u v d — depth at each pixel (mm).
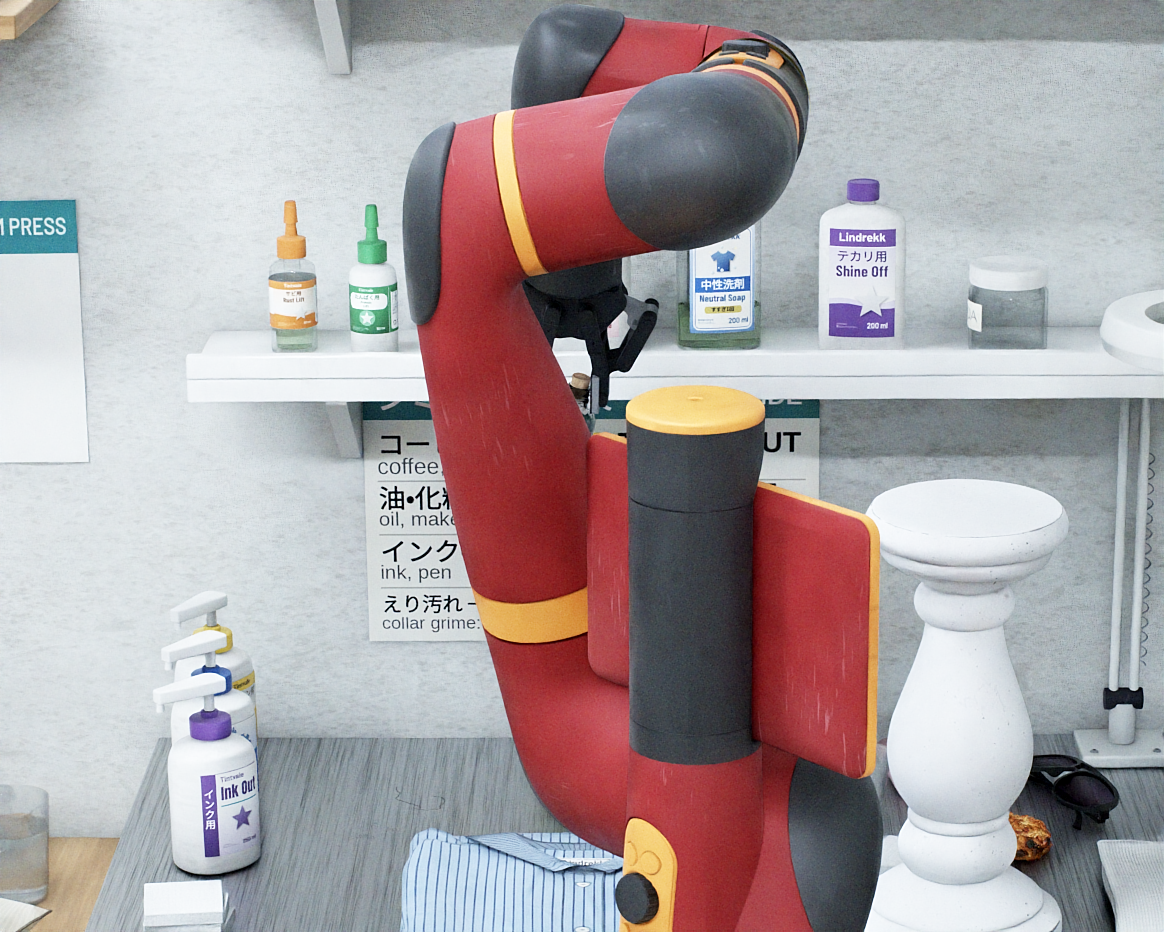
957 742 2445
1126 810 2779
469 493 2083
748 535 1938
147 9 2789
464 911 2540
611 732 2113
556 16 2377
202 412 2891
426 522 2915
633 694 1979
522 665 2137
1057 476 2899
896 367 2697
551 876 2601
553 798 2162
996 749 2449
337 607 2941
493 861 2642
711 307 2764
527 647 2127
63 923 2810
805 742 1946
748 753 1978
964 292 2853
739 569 1938
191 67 2803
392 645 2951
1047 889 2622
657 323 2864
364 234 2844
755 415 1922
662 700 1958
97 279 2858
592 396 2575
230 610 2943
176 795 2652
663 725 1963
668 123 1962
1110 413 2882
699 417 1907
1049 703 2960
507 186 1979
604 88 2367
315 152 2824
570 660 2126
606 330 2564
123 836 2743
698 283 2758
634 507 1943
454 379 2039
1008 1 2779
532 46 2374
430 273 2008
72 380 2881
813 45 2792
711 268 2754
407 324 2866
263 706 2969
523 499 2073
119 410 2891
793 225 2837
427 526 2916
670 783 1970
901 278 2744
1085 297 2852
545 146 1980
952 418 2885
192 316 2866
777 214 2835
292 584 2936
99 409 2891
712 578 1932
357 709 2969
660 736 1966
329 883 2648
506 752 2926
